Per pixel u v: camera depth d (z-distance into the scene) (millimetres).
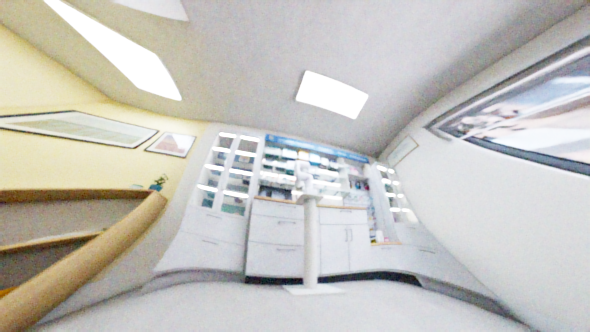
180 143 2211
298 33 1557
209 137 2482
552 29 1832
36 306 1103
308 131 2983
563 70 1668
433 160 2047
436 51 1761
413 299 950
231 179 2109
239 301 609
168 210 1564
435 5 1536
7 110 1953
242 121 2794
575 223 1490
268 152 2341
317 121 2775
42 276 1050
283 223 1416
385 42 1631
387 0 1454
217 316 502
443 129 2007
